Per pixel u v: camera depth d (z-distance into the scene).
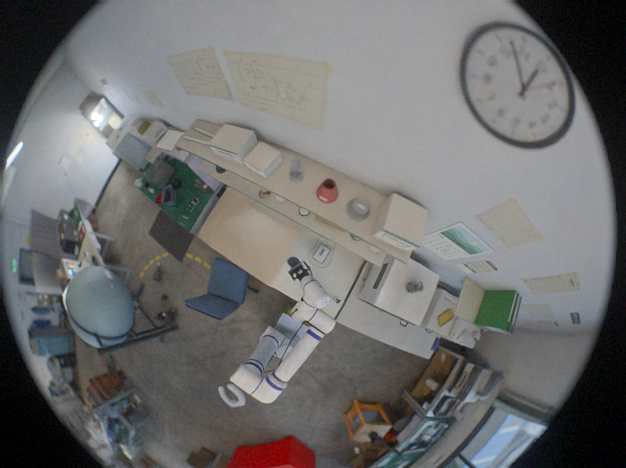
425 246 1.006
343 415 1.768
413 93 0.320
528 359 0.631
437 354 1.797
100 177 2.428
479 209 0.488
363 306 1.488
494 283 0.798
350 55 0.307
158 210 2.521
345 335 2.096
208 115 0.880
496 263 0.640
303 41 0.311
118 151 1.390
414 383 1.852
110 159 2.516
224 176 1.213
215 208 1.708
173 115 1.053
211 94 0.669
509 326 0.593
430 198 0.634
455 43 0.141
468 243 0.691
